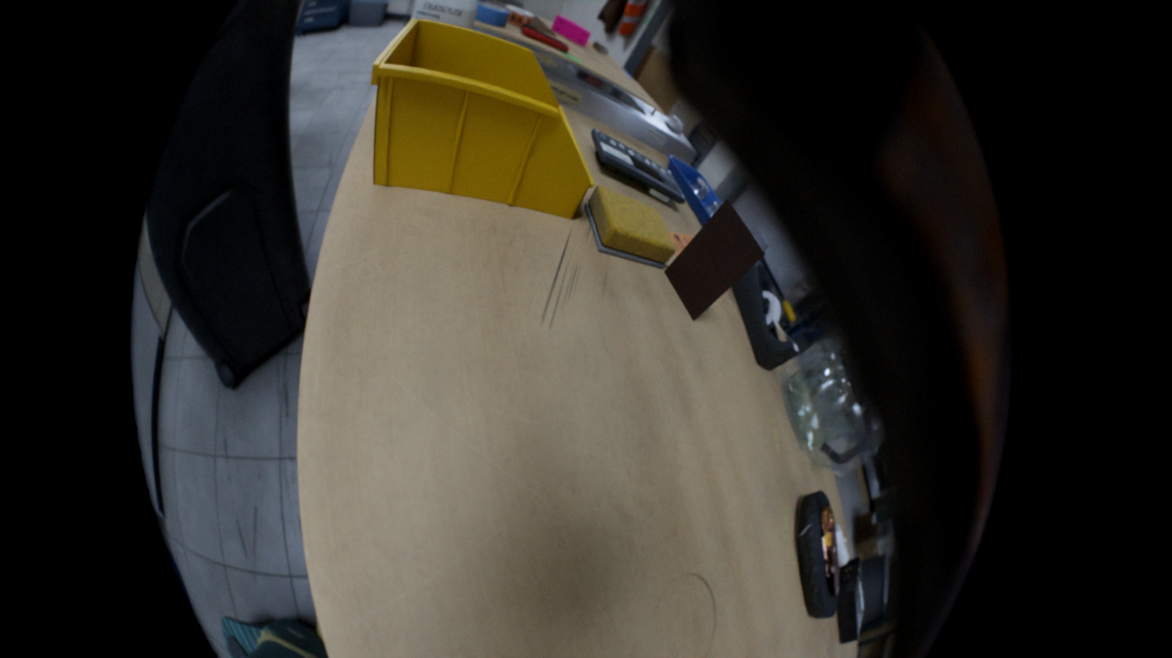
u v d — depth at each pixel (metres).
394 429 0.150
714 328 0.380
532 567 0.153
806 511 0.284
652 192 0.469
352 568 0.105
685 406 0.280
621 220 0.310
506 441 0.182
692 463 0.251
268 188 0.400
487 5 0.505
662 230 0.353
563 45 0.602
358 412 0.142
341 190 0.193
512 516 0.162
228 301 0.419
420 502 0.140
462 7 0.249
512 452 0.180
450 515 0.145
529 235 0.278
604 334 0.267
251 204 0.375
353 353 0.154
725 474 0.267
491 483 0.165
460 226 0.241
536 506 0.172
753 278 0.437
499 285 0.234
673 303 0.352
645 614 0.167
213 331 0.396
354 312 0.164
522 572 0.149
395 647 0.096
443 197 0.246
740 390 0.349
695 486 0.240
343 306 0.161
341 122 1.266
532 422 0.196
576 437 0.207
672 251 0.348
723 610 0.193
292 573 0.472
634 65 2.119
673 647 0.161
